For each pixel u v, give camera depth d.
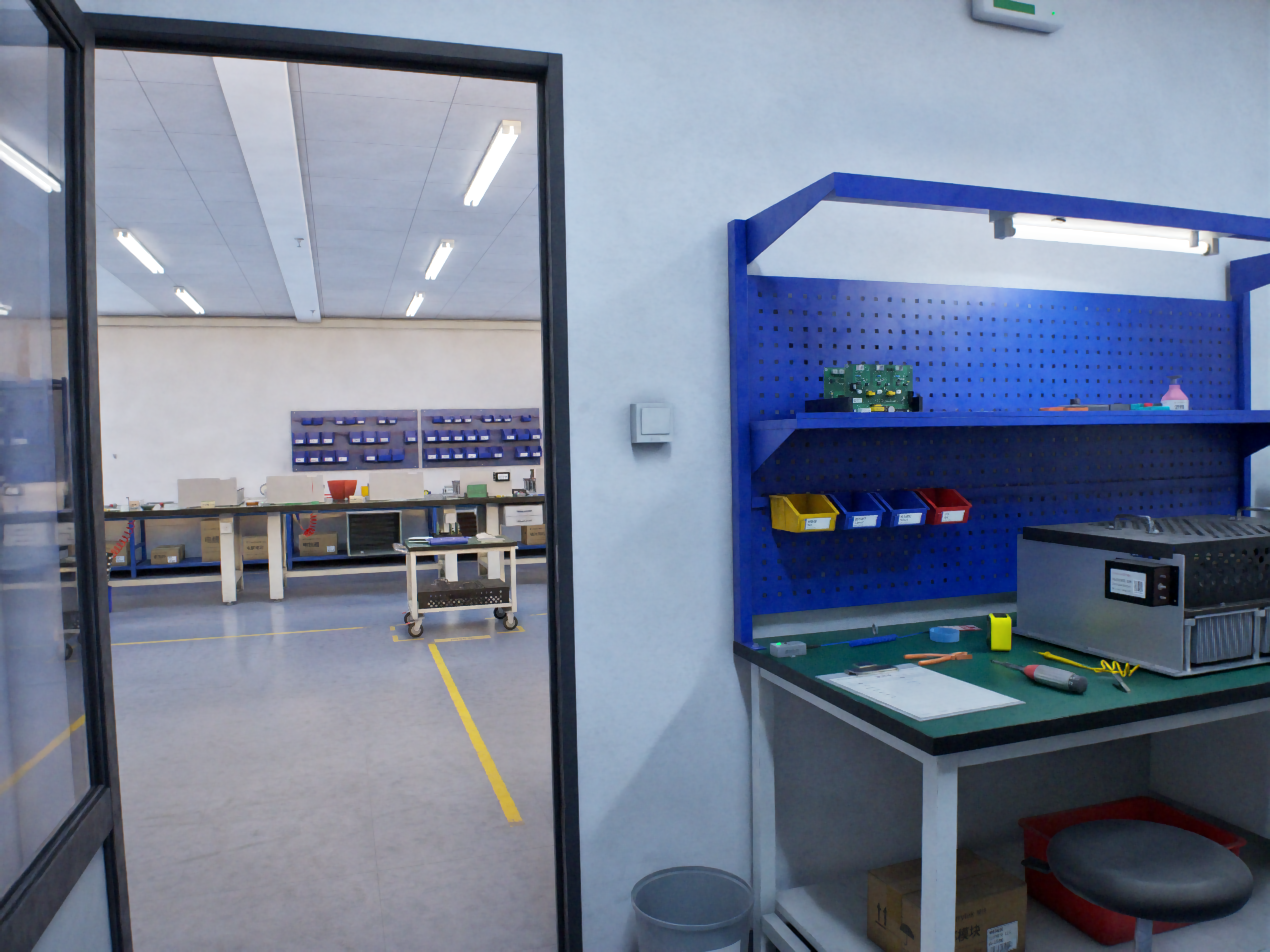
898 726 1.470
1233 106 2.557
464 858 2.749
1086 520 2.373
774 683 1.974
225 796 3.250
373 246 6.442
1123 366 2.397
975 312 2.243
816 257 2.144
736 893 1.977
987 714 1.487
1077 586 1.904
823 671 1.796
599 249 1.981
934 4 2.227
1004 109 2.301
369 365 10.113
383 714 4.259
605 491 2.001
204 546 9.145
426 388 10.314
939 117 2.240
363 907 2.450
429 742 3.848
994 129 2.292
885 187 1.698
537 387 10.708
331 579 8.633
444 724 4.096
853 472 2.148
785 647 1.920
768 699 2.049
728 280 2.057
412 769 3.525
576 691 1.995
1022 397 2.295
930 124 2.232
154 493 9.468
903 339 2.180
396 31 1.833
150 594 7.864
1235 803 2.072
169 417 9.492
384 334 10.152
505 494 7.990
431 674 4.999
